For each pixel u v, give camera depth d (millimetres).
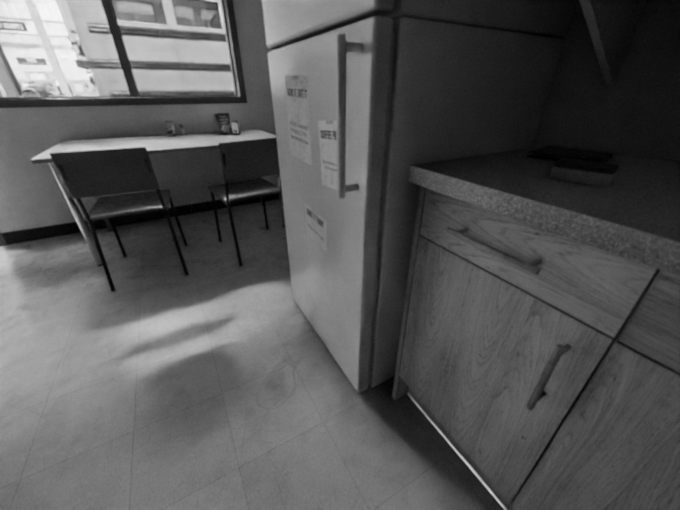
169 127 2381
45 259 2124
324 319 1258
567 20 821
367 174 717
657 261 363
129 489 895
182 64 4090
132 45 3781
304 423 1071
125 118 2356
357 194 776
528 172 634
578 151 785
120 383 1220
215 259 2117
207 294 1752
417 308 876
